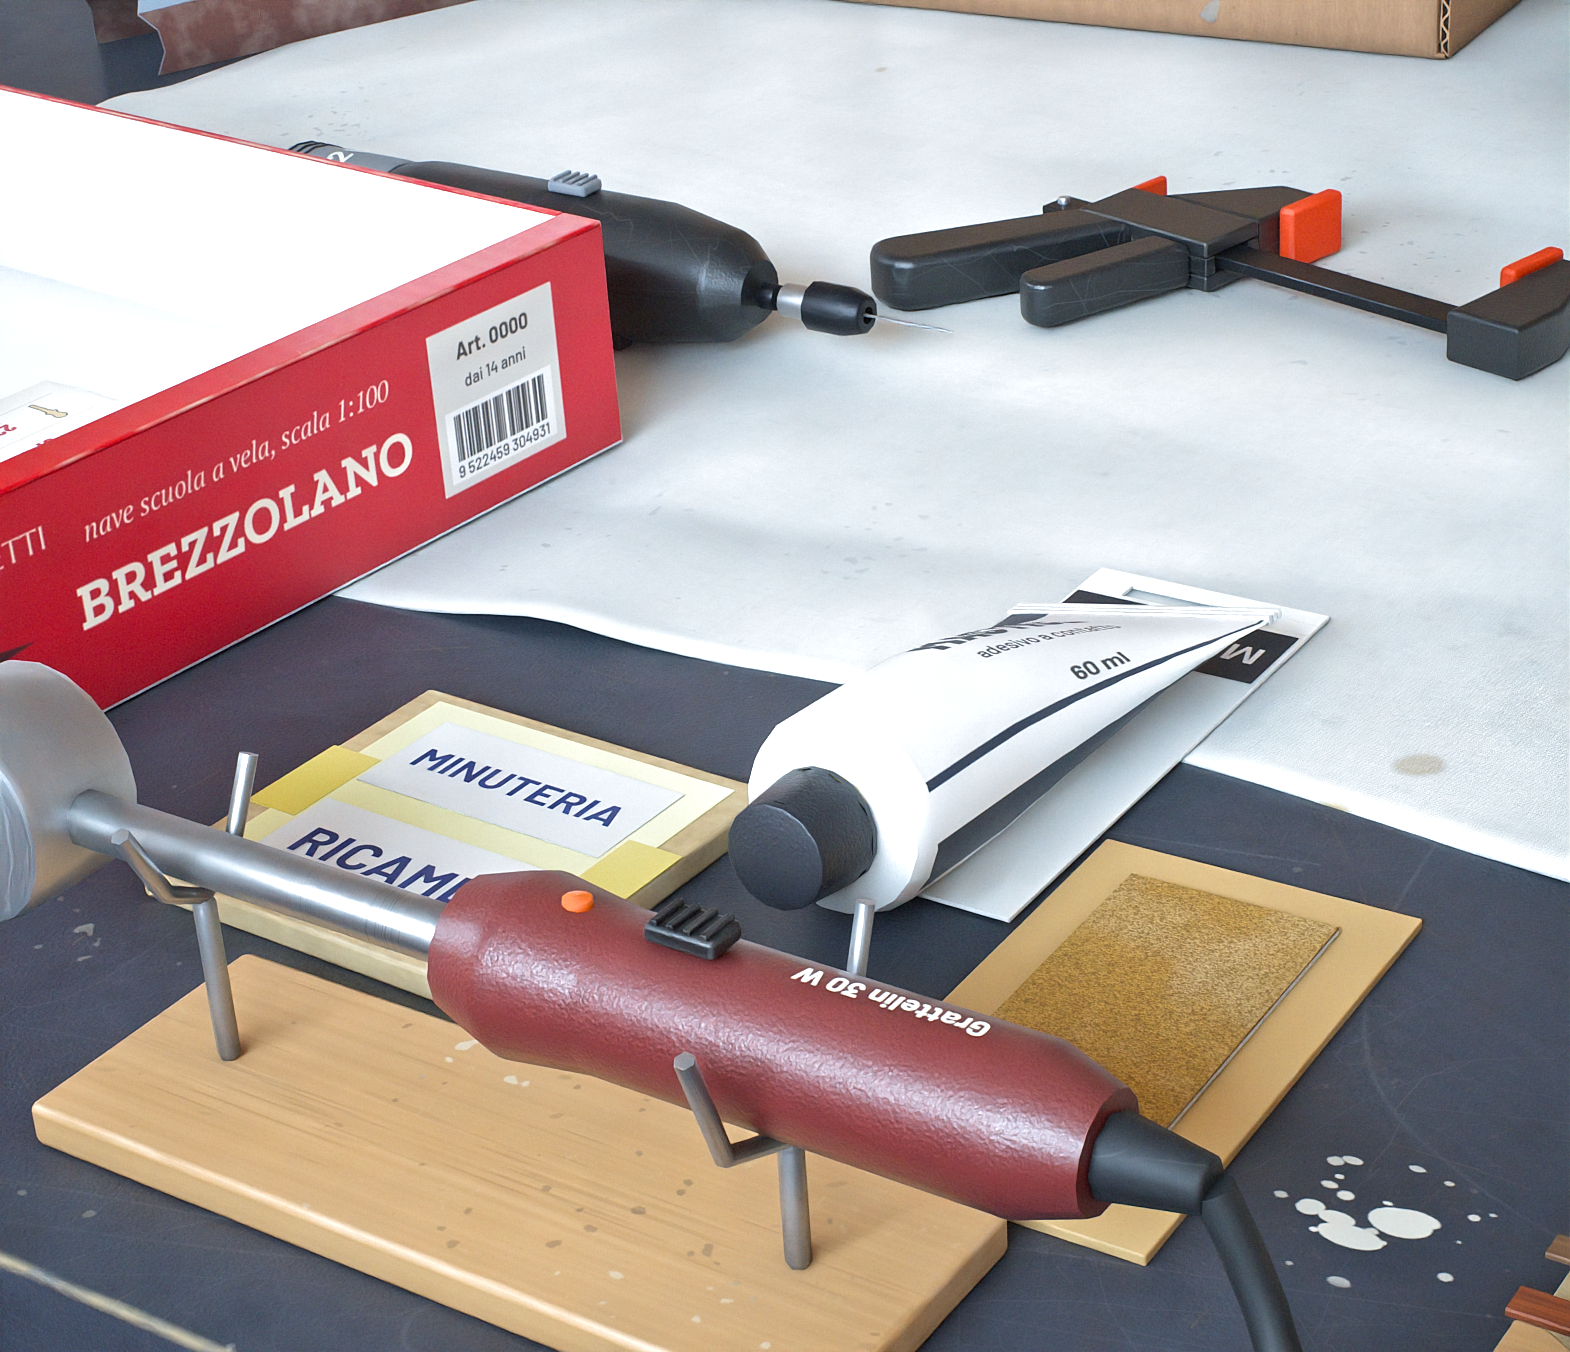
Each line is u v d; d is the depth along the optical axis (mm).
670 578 676
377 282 774
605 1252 460
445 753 602
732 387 772
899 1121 415
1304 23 985
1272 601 650
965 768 542
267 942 558
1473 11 978
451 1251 463
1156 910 542
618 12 1078
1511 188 863
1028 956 534
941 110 958
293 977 532
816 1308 446
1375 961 526
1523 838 560
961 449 730
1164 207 822
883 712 539
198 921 499
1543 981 522
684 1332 443
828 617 657
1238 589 656
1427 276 809
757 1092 427
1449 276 808
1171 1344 447
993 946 542
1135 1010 515
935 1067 414
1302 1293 455
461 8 1095
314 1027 518
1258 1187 477
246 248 802
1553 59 964
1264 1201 474
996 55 1005
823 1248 458
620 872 559
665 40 1044
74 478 617
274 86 1025
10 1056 531
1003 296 815
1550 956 528
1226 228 805
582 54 1035
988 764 548
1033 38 1019
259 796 592
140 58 1066
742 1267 455
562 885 454
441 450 695
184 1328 464
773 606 663
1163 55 994
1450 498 689
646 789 585
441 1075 504
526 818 578
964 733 545
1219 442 723
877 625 652
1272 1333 405
